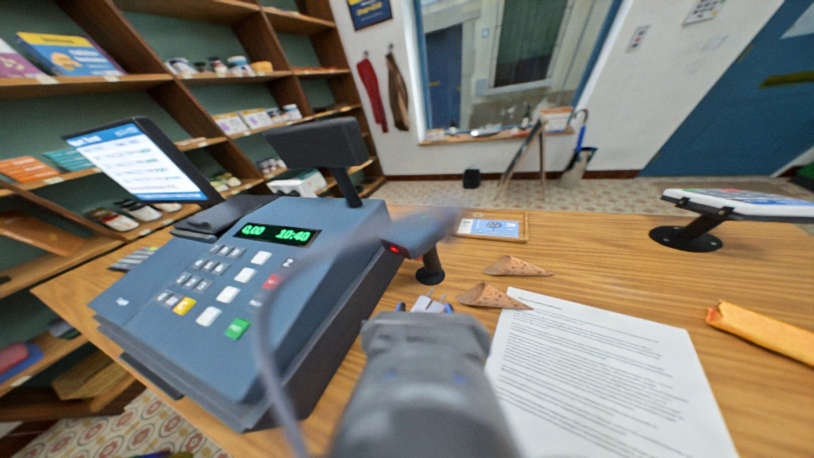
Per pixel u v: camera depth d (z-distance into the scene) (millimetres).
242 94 1540
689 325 262
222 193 1327
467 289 359
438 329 170
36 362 854
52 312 1010
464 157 2521
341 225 282
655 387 219
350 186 291
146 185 611
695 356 235
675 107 1638
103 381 1027
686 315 272
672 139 1828
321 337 236
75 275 623
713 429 190
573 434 201
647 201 1806
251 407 187
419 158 2725
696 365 229
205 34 1303
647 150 1916
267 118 1515
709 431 190
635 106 1703
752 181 1787
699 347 242
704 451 181
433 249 313
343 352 287
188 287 272
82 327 434
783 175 1763
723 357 231
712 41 1342
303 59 1915
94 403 1013
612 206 1827
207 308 244
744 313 244
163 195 627
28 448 1008
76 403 996
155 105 1176
